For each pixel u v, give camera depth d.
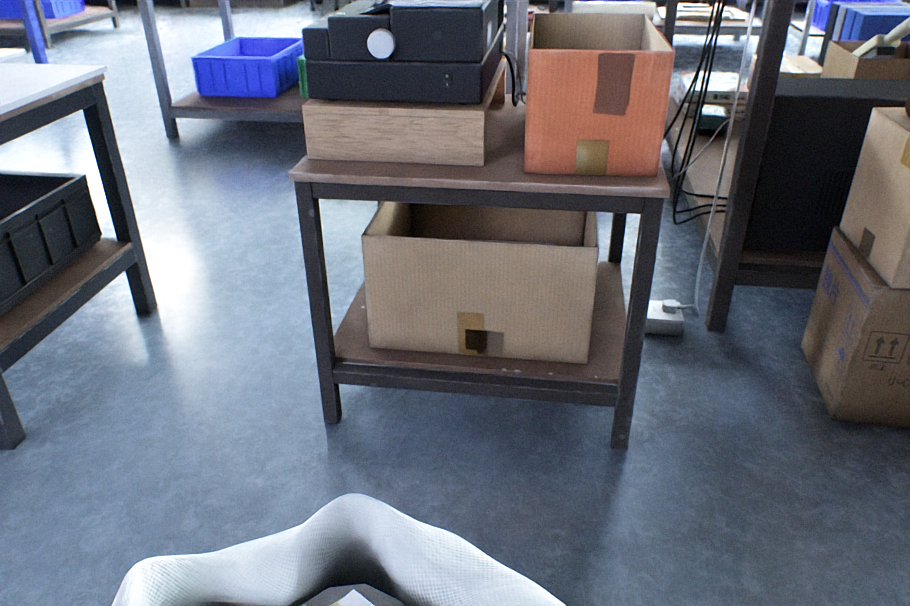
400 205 1.553
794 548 1.140
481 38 1.093
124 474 1.301
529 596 0.518
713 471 1.292
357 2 1.376
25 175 1.607
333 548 0.591
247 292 1.888
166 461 1.330
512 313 1.312
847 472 1.286
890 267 1.257
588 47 1.373
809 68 2.549
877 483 1.261
